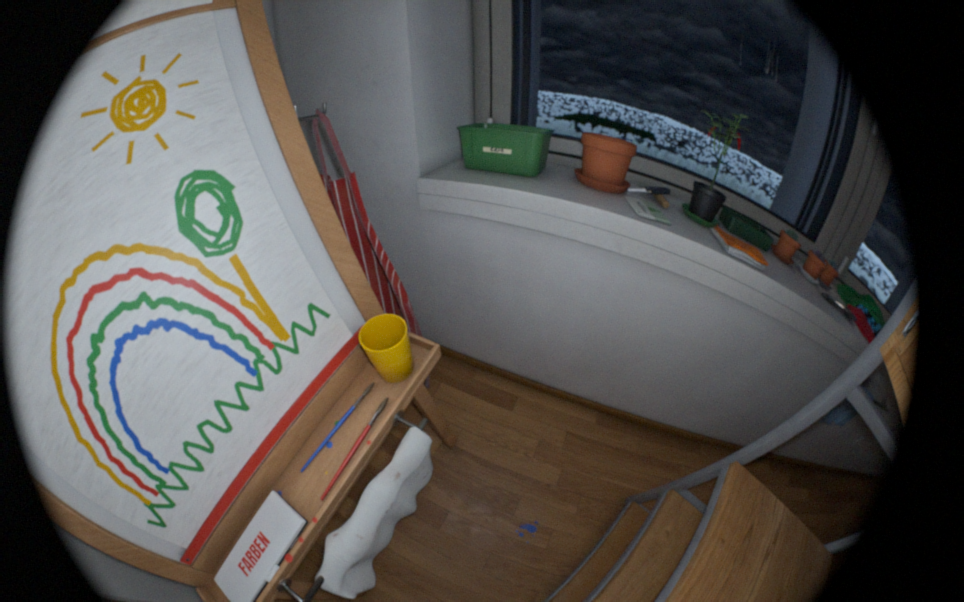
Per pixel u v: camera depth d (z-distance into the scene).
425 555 0.537
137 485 0.105
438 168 0.620
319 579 0.193
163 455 0.147
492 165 0.565
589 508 0.602
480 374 0.979
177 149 0.137
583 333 0.662
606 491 0.630
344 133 0.568
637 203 0.458
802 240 0.335
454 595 0.449
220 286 0.221
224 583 0.138
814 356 0.268
